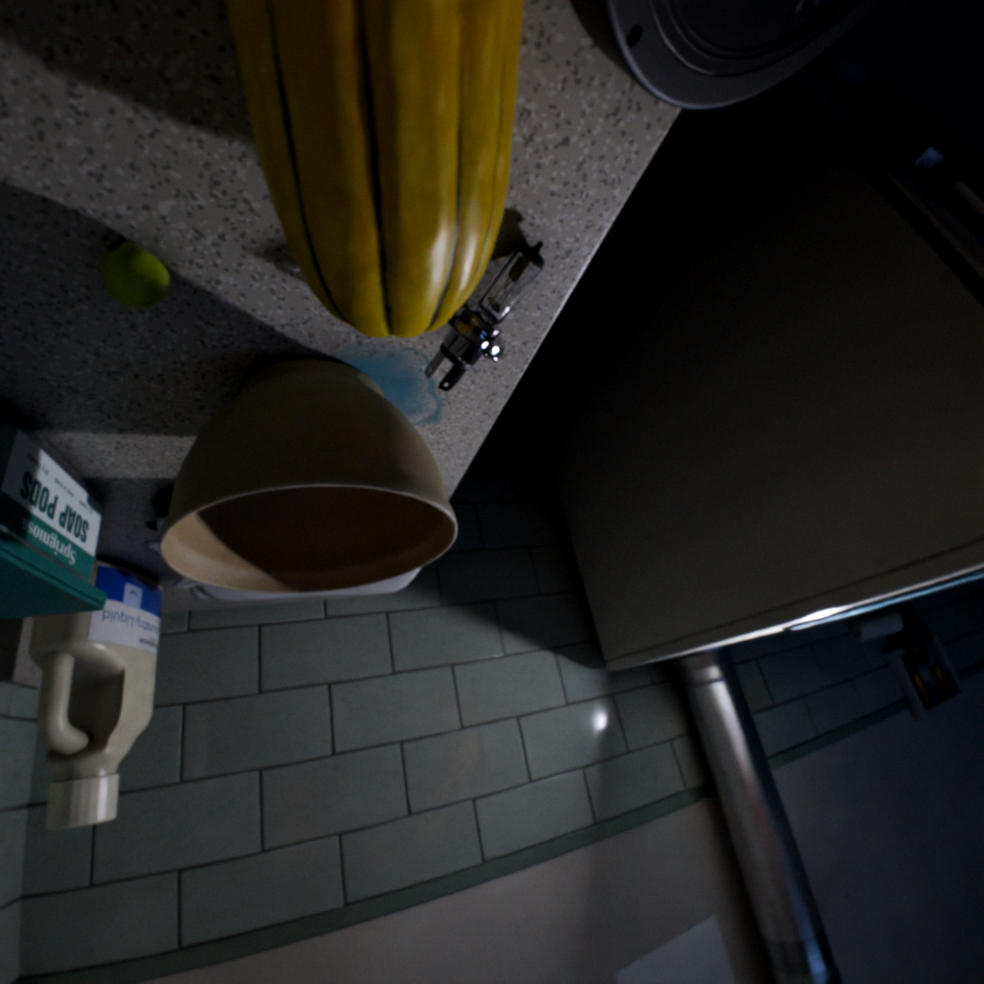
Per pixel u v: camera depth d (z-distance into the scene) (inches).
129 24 4.99
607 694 33.58
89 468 12.63
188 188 6.90
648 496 29.16
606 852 28.54
